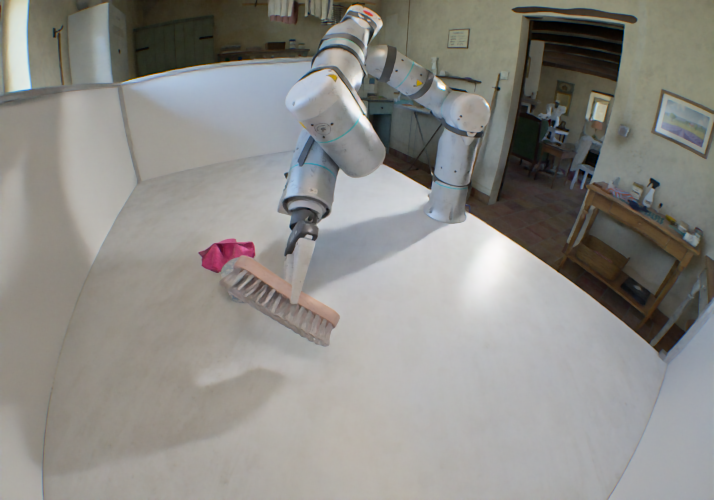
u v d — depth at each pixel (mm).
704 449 94
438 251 759
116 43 977
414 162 3443
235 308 548
